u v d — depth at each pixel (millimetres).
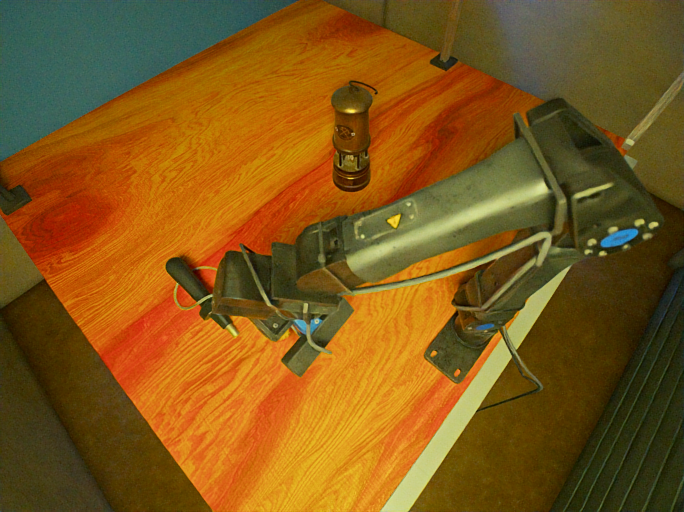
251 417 558
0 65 750
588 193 219
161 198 785
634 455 976
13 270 1488
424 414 557
